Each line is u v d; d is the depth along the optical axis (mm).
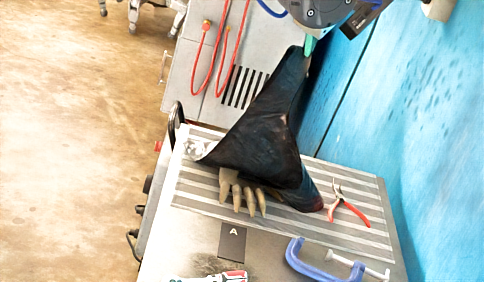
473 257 1111
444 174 1320
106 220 2397
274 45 2715
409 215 1445
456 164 1277
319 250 1253
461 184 1232
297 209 1339
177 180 1317
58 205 2394
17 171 2493
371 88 2035
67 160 2638
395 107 1749
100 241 2296
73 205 2417
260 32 2689
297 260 1176
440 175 1338
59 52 3398
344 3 837
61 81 3154
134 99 3201
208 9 2653
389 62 1918
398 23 1935
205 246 1172
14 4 3738
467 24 1413
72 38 3576
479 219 1126
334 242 1287
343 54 2574
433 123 1452
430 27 1645
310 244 1261
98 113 3002
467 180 1212
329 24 854
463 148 1266
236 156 1318
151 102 3222
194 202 1271
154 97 3273
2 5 3684
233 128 1300
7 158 2543
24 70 3145
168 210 1230
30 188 2431
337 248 1273
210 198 1296
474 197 1166
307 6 821
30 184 2450
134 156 2791
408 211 1457
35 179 2483
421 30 1708
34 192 2418
